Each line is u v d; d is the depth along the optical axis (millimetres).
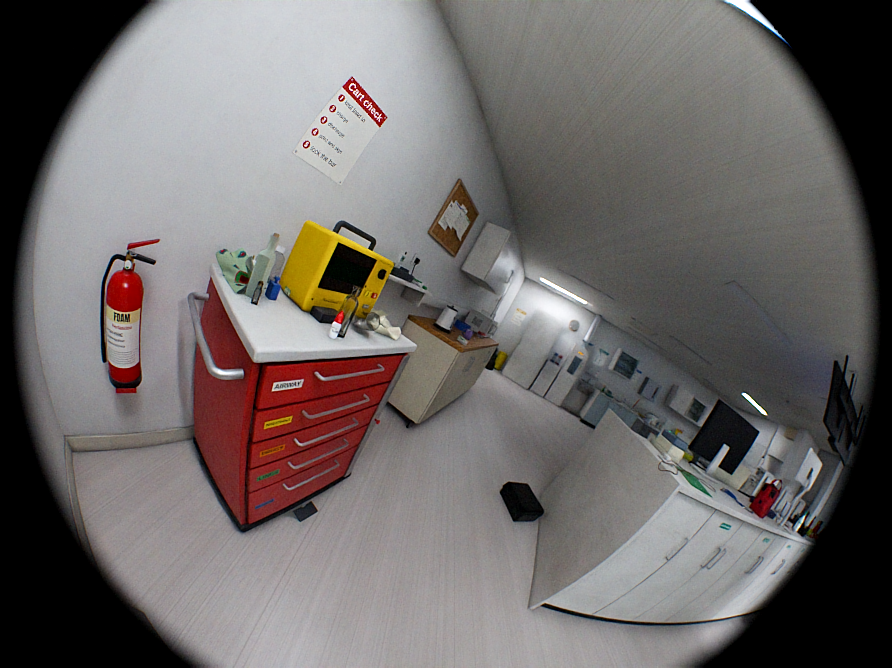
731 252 974
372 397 904
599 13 326
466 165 1690
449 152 1449
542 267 4820
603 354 5671
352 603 476
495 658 309
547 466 2451
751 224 645
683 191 975
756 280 882
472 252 2544
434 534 1063
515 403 4342
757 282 882
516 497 1507
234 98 375
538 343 5878
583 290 4593
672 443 872
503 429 2992
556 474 2330
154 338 477
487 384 4676
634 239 1903
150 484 325
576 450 3306
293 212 845
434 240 1894
